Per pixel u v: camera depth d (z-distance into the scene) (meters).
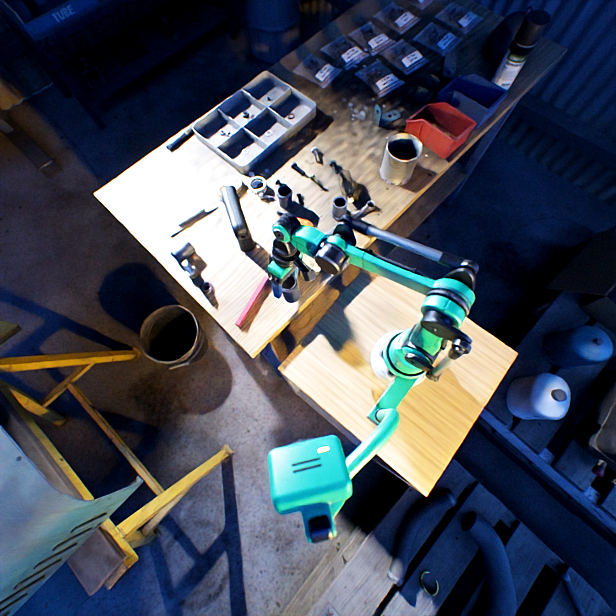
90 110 2.079
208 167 1.024
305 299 0.874
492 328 1.710
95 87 2.112
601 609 1.105
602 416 1.194
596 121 1.715
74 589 1.169
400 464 0.777
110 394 1.631
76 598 1.157
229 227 0.950
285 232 0.564
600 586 1.358
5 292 1.822
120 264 1.868
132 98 2.291
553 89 1.758
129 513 1.461
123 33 2.277
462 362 0.853
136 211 0.975
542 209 1.941
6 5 1.612
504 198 1.971
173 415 1.594
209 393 1.625
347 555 1.257
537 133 1.950
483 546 1.109
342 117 1.082
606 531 1.313
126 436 1.566
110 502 0.768
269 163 1.025
